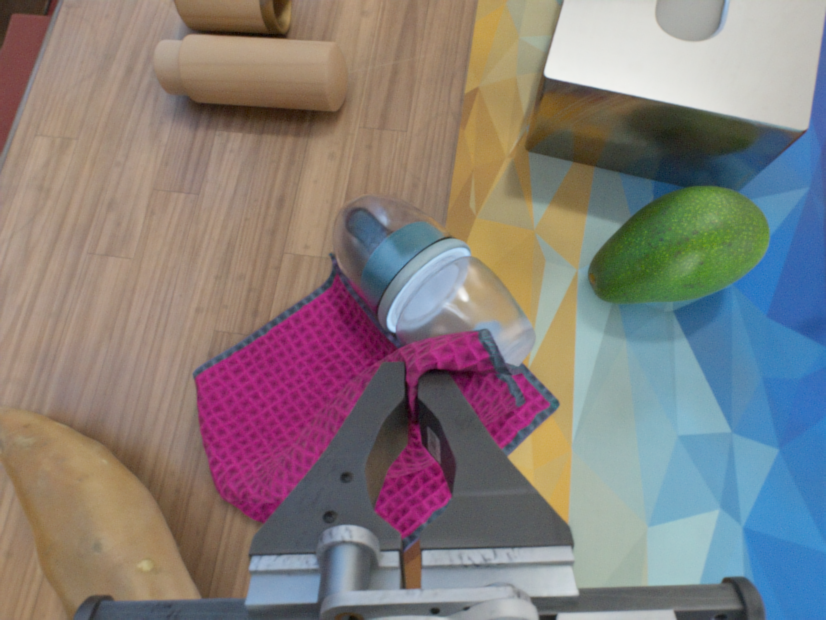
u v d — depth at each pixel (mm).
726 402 283
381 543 143
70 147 355
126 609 140
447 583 136
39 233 341
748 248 247
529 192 320
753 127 250
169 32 372
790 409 279
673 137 274
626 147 293
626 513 273
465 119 335
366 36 358
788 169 311
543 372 293
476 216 319
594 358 293
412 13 360
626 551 269
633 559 268
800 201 306
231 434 288
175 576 252
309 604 134
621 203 314
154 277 327
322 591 124
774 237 302
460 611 121
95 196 344
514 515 148
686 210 251
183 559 286
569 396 289
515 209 318
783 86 250
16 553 293
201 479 295
